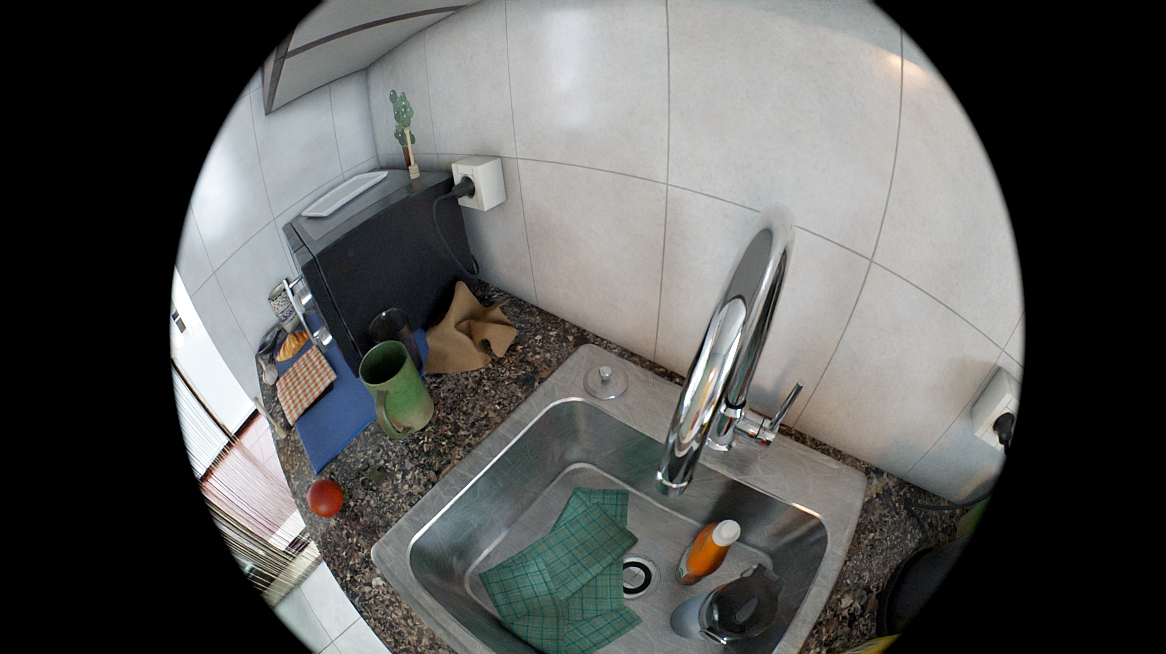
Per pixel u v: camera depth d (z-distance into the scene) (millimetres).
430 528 389
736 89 276
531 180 523
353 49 329
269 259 612
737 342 162
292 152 545
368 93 652
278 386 542
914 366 295
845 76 190
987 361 198
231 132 324
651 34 280
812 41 187
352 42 284
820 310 361
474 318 677
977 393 221
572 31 322
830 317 356
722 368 164
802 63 212
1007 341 164
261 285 609
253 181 467
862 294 312
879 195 241
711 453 463
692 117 327
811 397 432
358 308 511
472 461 464
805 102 239
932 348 265
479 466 459
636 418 514
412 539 366
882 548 293
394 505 403
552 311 687
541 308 704
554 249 584
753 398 503
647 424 505
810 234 322
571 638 390
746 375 380
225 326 512
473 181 528
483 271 762
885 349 319
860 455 414
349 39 260
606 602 446
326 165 667
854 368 363
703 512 519
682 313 501
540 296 683
